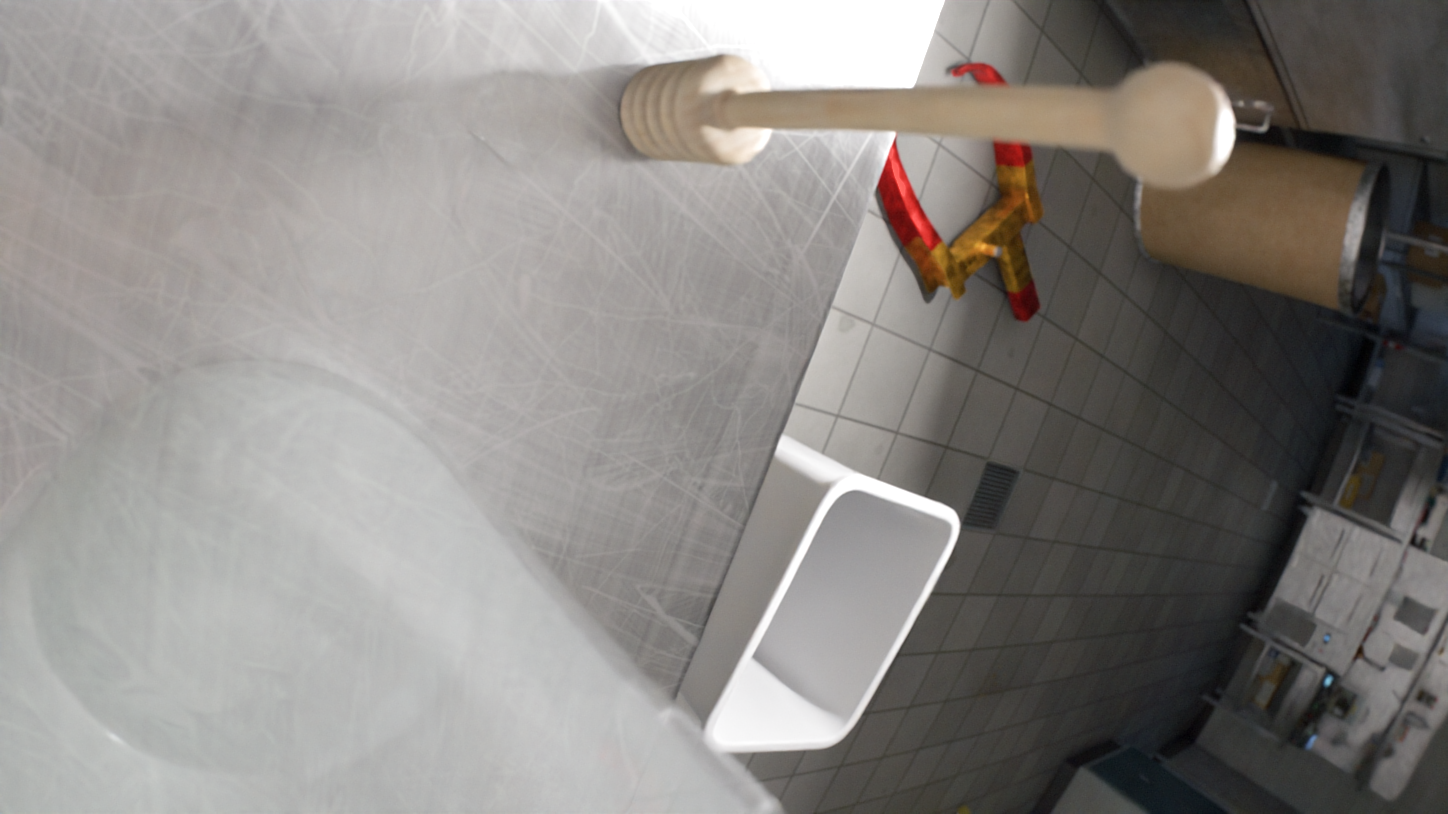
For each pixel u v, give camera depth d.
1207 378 2.591
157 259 0.103
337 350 0.126
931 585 1.008
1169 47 1.397
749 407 0.182
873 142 0.173
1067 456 2.104
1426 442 3.726
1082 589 2.542
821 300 0.182
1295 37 1.093
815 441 1.494
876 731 2.071
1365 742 3.995
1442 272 2.144
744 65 0.121
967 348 1.657
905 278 1.471
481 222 0.132
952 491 1.821
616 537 0.175
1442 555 3.822
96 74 0.087
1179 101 0.056
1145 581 2.949
